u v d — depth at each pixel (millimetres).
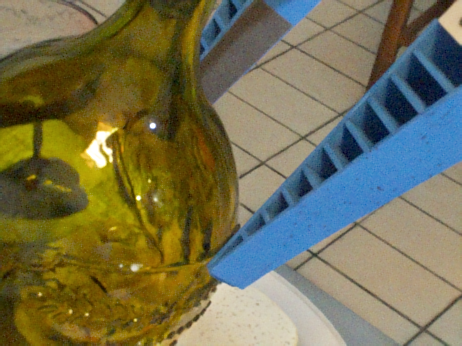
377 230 1976
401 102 353
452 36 343
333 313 643
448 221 2012
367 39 2516
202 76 444
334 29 2541
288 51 2448
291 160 2125
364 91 2340
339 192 348
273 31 441
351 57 2447
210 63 441
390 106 353
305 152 2149
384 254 1926
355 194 350
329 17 2584
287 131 2201
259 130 2197
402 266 1904
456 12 333
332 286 1851
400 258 1920
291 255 371
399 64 343
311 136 2194
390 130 332
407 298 1841
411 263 1912
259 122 2219
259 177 2075
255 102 2275
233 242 369
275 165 2109
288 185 361
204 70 442
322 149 356
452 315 1817
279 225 358
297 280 663
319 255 1911
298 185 362
